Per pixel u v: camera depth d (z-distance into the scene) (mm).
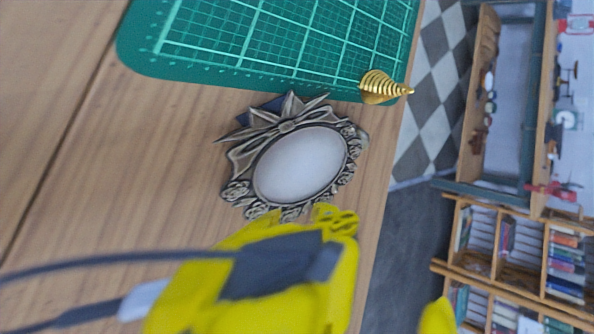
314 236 101
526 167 1653
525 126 1716
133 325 192
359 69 368
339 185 316
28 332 84
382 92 336
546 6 1897
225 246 116
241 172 239
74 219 168
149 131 196
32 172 155
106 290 181
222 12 230
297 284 78
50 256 161
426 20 1737
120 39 181
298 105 273
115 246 183
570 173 1854
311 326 71
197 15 216
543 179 1688
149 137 196
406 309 1647
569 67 2214
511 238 1823
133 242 191
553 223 1688
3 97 147
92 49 172
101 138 177
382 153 417
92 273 175
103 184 178
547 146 1799
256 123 246
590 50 2191
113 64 180
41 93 157
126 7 188
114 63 180
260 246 92
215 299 71
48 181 160
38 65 156
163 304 88
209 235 229
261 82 259
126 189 187
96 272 177
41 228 158
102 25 176
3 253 148
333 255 80
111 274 182
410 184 1639
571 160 2022
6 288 149
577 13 2128
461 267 1822
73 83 166
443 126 1985
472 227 2145
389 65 422
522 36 2440
